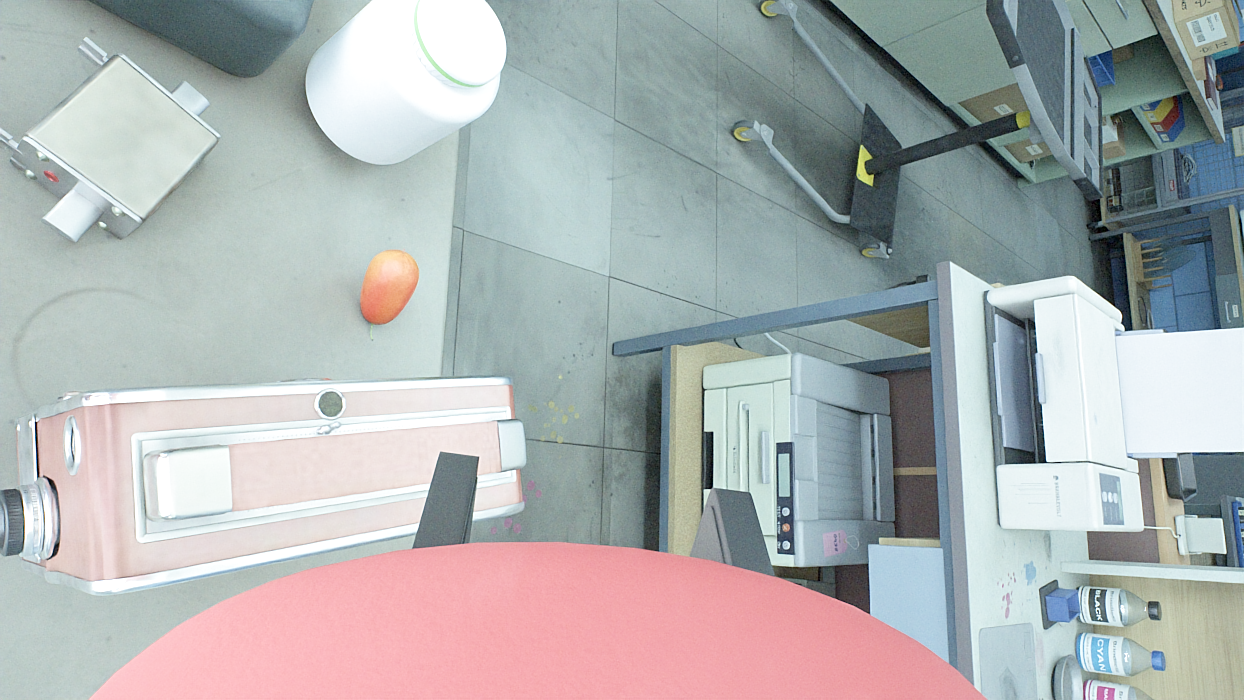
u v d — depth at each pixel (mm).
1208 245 5056
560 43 1810
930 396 1906
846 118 2805
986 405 1284
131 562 202
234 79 353
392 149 359
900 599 1243
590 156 1837
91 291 304
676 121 2088
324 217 376
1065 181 4833
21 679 275
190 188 334
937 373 1260
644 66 2020
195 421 216
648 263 1938
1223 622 1412
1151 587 1495
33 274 291
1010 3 1894
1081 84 2274
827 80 2735
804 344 2417
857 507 1701
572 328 1730
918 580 1228
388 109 329
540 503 1607
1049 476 1205
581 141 1822
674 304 1991
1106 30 2779
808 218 2527
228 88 350
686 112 2125
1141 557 1639
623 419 1809
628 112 1953
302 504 235
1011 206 4024
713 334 1599
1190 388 1339
